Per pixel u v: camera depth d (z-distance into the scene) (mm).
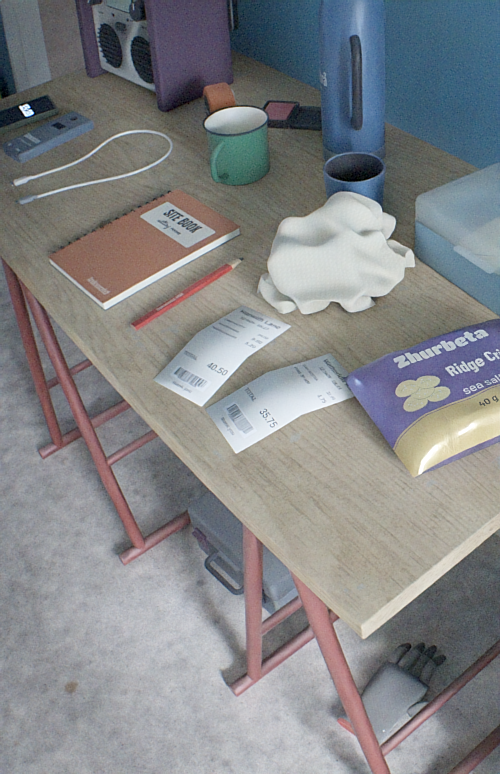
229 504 765
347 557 719
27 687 1363
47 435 1821
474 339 873
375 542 734
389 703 1411
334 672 1016
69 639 1451
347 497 768
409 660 1475
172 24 1235
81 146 1224
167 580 1577
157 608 1528
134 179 1154
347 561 716
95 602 1519
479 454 818
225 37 1335
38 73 2673
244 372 878
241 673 1448
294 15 1388
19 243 1027
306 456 800
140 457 1802
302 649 1499
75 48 2770
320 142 1255
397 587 701
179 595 1555
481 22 1118
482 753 1353
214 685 1424
